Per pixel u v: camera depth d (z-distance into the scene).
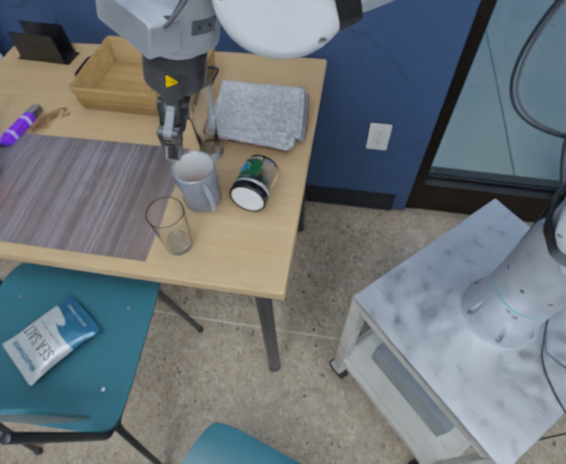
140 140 0.934
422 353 0.786
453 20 1.024
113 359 0.950
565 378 0.752
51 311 0.988
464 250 0.907
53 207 0.835
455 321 0.819
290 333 1.446
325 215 1.715
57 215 0.824
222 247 0.775
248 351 1.415
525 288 0.648
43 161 0.906
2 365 0.947
